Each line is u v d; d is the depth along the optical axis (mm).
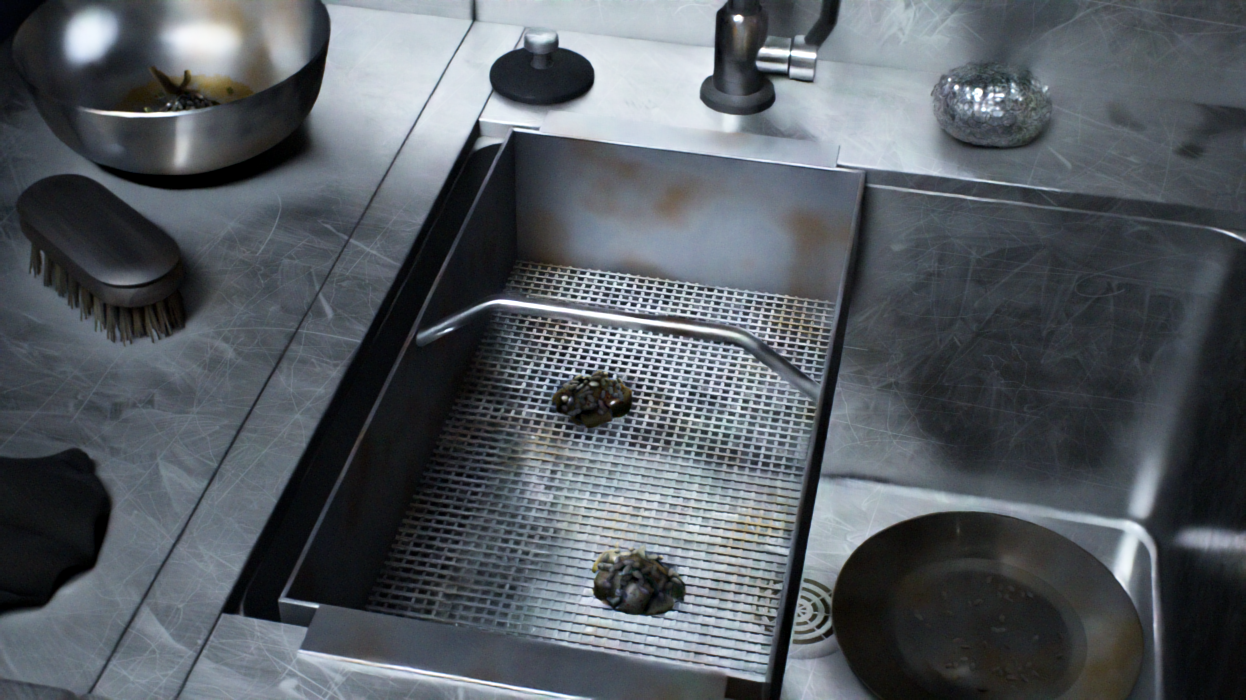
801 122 1195
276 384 974
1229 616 1022
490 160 1203
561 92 1205
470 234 1103
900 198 1164
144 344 1000
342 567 932
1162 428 1231
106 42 1191
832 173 1148
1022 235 1162
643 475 1073
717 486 1066
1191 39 1195
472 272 1122
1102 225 1146
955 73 1174
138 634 831
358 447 931
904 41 1240
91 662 817
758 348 967
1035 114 1158
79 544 865
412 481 1048
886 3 1224
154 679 810
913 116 1203
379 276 1053
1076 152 1171
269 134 1096
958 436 1274
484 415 1307
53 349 995
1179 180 1146
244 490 908
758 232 1189
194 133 1061
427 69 1243
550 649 824
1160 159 1166
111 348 996
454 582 1001
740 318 1196
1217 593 1062
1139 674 1152
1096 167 1157
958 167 1155
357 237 1084
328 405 962
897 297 1212
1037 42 1220
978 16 1217
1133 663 1161
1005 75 1171
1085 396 1230
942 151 1169
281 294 1038
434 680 812
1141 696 1164
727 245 1201
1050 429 1253
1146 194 1133
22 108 1195
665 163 1169
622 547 1025
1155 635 1205
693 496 1058
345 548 933
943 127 1176
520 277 1266
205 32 1214
